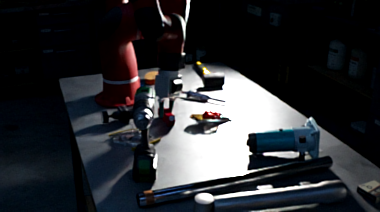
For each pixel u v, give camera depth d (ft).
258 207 3.299
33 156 10.787
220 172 3.957
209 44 16.886
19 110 13.636
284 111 5.104
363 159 3.980
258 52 16.801
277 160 4.079
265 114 5.056
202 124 4.911
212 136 4.624
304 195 3.302
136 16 4.349
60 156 10.693
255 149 4.107
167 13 4.890
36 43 13.756
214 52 14.871
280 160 4.075
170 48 4.659
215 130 4.750
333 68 10.249
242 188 3.697
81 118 5.285
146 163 3.826
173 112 5.270
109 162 4.262
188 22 16.354
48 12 13.389
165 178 3.929
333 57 10.151
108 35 5.069
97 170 4.139
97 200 3.687
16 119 12.995
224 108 5.288
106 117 4.996
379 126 8.410
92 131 4.930
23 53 15.867
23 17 15.294
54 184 9.542
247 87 5.907
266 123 4.832
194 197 3.629
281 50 15.132
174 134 4.725
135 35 5.007
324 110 11.219
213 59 14.980
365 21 8.973
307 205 3.405
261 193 3.318
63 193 9.195
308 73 10.920
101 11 13.644
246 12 12.759
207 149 4.370
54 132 11.975
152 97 3.702
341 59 10.072
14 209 8.776
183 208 3.501
